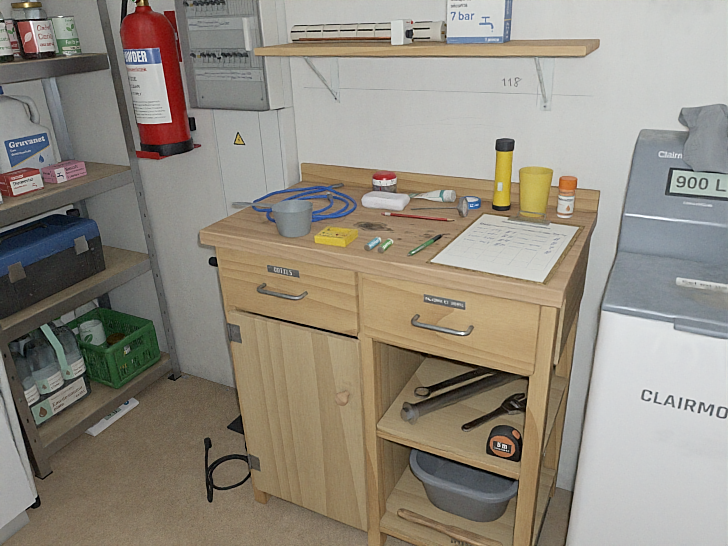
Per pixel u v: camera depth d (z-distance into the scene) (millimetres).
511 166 1318
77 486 1761
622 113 1233
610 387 924
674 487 941
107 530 1605
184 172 1883
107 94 1905
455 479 1587
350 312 1219
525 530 1255
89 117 1987
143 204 1977
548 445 1587
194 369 2267
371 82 1466
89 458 1872
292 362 1359
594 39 1186
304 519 1617
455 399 1374
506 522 1454
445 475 1602
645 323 859
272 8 1444
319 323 1272
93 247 1892
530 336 1048
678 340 846
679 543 977
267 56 1457
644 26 1153
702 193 981
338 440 1392
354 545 1533
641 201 1020
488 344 1095
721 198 968
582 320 1455
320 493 1503
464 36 1201
